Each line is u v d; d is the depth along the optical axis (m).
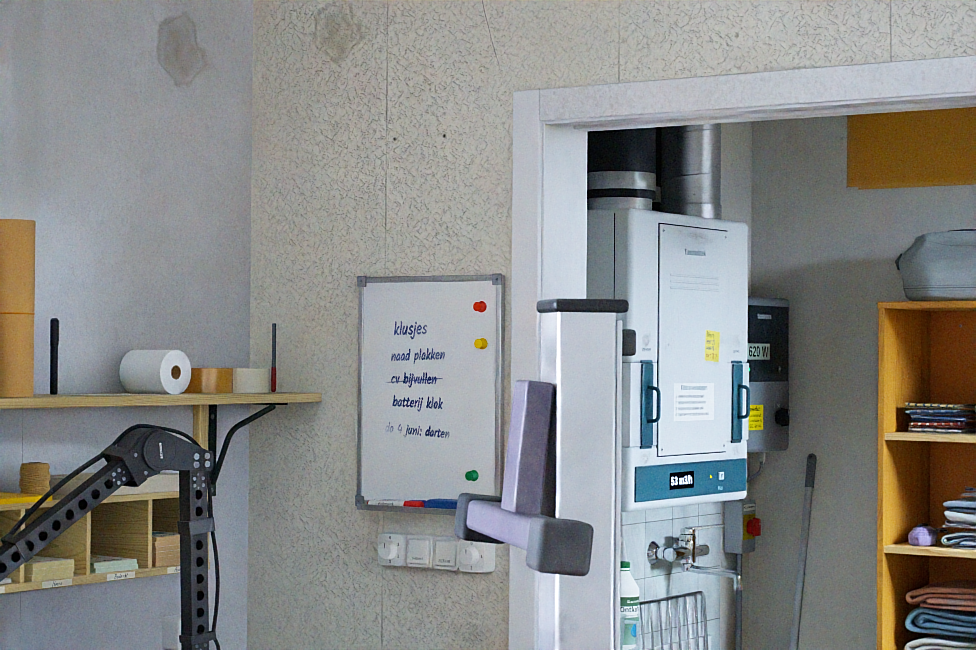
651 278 4.829
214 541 3.324
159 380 3.825
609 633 1.820
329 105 4.154
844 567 5.929
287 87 4.217
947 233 5.503
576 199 3.955
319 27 4.172
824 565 5.964
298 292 4.191
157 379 3.827
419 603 4.006
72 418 3.848
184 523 3.313
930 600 5.486
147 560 3.765
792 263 6.039
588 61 3.812
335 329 4.135
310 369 4.169
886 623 5.520
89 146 3.885
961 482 5.716
